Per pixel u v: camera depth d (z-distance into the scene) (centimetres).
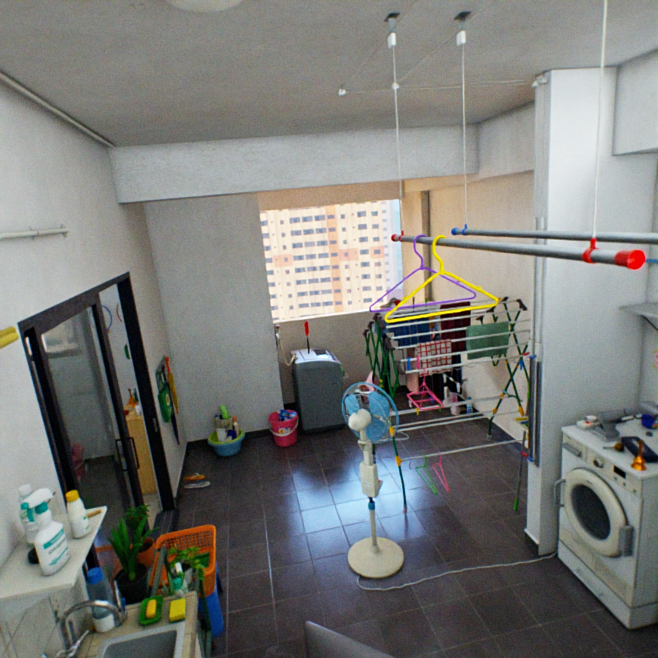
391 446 486.3
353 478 434.6
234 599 308.2
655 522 244.2
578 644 255.5
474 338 356.1
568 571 305.1
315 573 323.9
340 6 146.8
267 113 284.9
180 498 429.0
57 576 137.3
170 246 469.4
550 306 277.1
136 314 367.7
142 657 188.0
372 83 239.6
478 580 304.8
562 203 263.1
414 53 198.7
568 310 280.0
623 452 257.7
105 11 135.6
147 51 168.8
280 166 371.3
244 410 524.6
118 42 158.4
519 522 355.2
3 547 145.8
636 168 266.6
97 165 312.6
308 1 141.4
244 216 476.0
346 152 378.3
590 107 253.0
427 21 165.3
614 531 253.4
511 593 292.4
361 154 380.9
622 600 262.7
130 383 493.8
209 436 504.9
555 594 288.6
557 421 297.4
